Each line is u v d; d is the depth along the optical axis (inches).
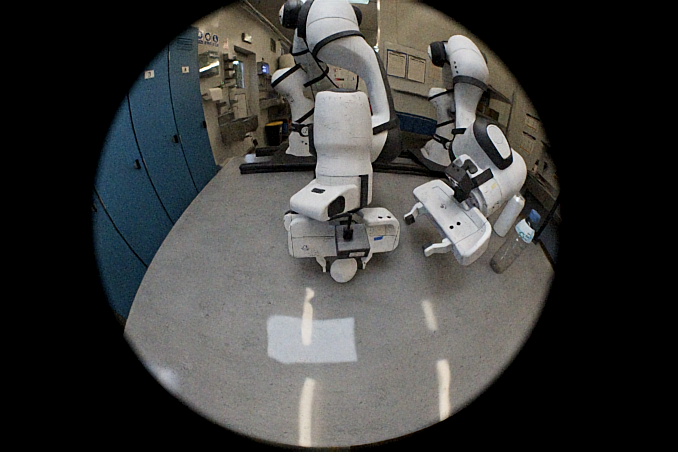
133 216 16.47
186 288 11.45
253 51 74.35
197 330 8.85
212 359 7.42
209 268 13.45
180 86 20.86
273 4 47.36
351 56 8.54
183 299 10.57
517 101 39.50
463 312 9.91
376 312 11.12
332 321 10.73
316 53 8.87
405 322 10.27
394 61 47.80
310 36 7.75
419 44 40.04
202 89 45.74
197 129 32.11
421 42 39.02
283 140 147.54
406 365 7.74
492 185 8.10
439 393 5.35
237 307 11.04
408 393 6.04
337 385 7.15
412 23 32.66
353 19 6.68
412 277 13.19
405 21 32.73
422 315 10.49
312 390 6.85
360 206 9.46
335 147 8.30
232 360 7.78
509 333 6.63
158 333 7.32
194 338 8.27
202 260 14.04
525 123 40.22
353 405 5.93
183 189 30.75
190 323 9.12
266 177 26.26
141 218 18.50
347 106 7.36
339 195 8.51
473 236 7.94
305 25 7.73
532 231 7.53
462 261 8.07
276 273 13.68
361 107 7.56
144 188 18.89
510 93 39.18
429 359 7.70
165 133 21.74
